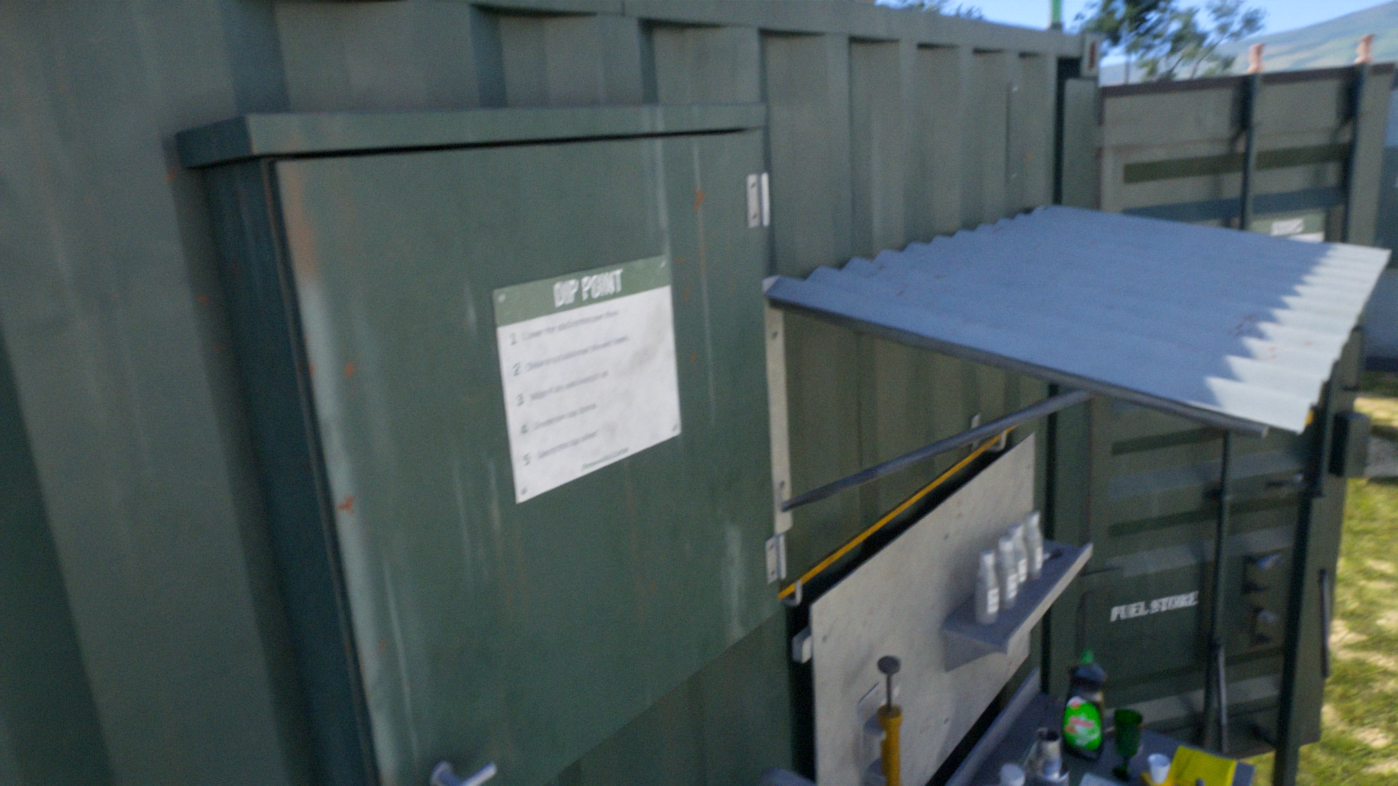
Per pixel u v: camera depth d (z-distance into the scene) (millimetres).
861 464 1862
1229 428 1043
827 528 1748
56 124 746
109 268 780
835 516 1750
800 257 1612
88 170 761
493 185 858
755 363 1214
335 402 756
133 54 757
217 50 804
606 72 1166
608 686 1053
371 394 781
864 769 1853
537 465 933
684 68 1331
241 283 792
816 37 1542
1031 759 2205
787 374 1621
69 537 784
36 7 727
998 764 2330
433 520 843
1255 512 3264
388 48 946
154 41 765
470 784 854
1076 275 1603
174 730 867
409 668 839
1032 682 2565
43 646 765
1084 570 3114
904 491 1962
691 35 1328
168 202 787
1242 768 2235
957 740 2251
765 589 1288
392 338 791
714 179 1109
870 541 1929
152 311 799
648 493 1074
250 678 891
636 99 1213
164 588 846
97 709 813
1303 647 3162
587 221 955
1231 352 1224
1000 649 1984
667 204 1048
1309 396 1068
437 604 856
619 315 1004
